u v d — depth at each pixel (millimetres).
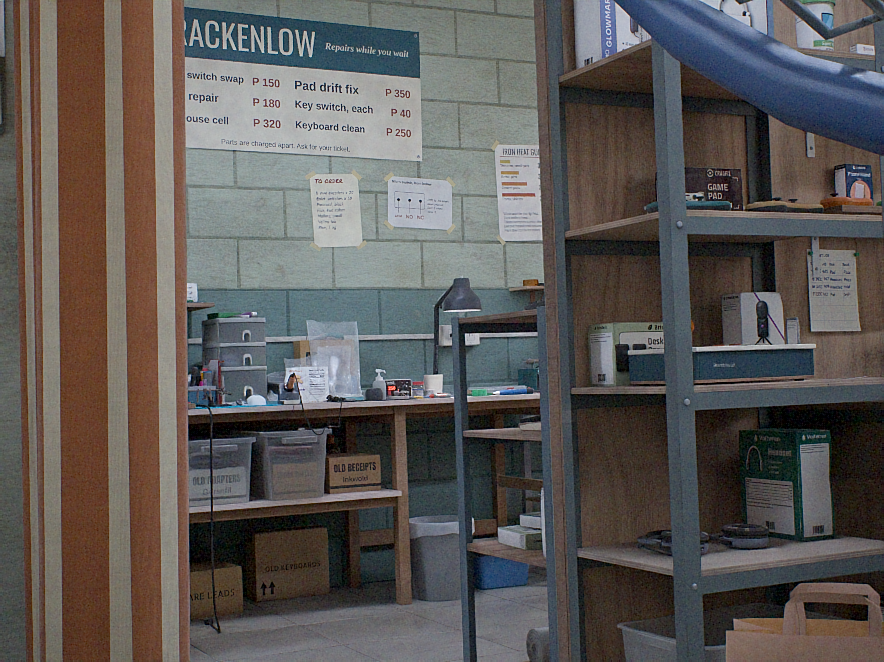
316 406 4562
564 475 2681
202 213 5058
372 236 5376
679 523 2334
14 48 1846
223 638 4263
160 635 1596
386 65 5432
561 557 2697
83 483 1653
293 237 5222
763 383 2423
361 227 5351
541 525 3012
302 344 5087
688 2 222
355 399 4776
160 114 1642
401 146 5448
